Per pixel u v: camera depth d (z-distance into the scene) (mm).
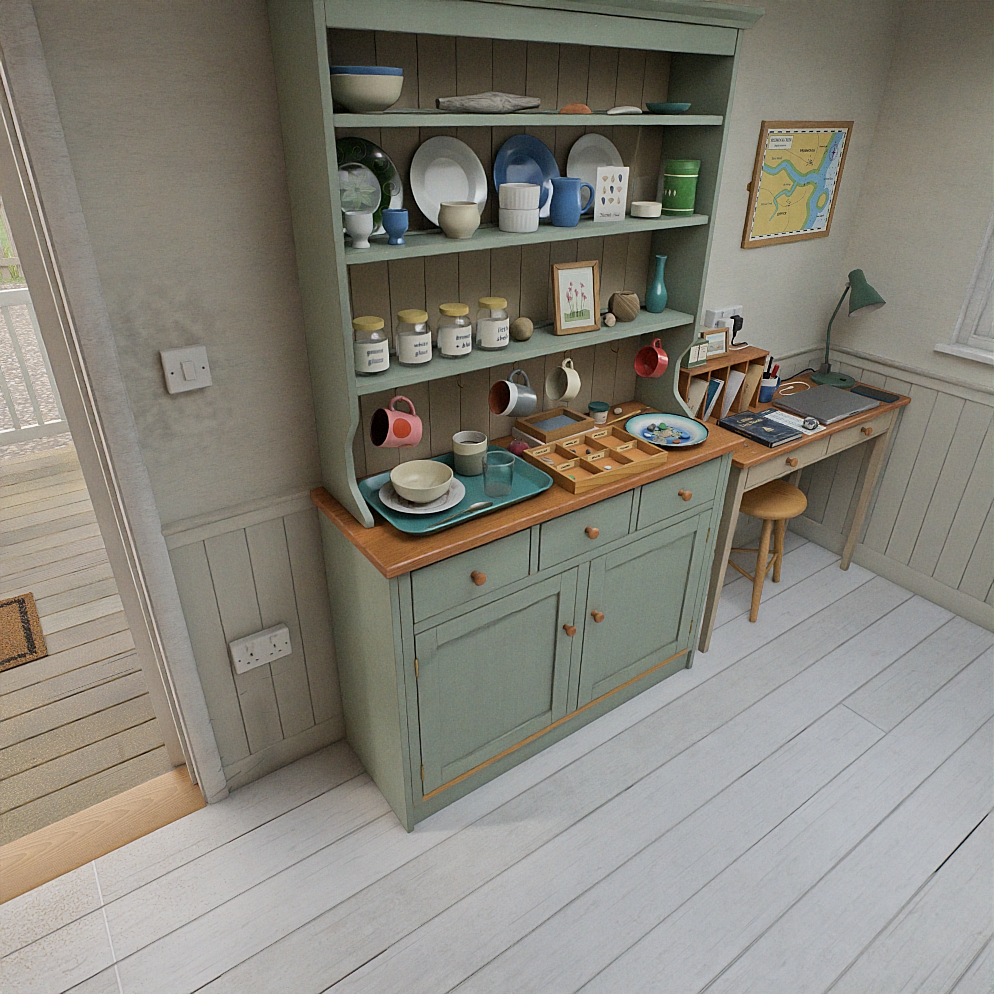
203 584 1652
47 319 1400
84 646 2463
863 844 1829
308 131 1241
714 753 2085
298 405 1620
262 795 1942
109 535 1642
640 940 1613
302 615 1855
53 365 1440
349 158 1418
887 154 2447
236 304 1450
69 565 2891
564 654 1927
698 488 1982
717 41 1604
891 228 2502
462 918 1653
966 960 1578
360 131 1417
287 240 1458
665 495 1902
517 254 1755
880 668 2408
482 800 1936
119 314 1333
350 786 1971
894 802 1941
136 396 1409
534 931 1629
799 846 1823
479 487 1708
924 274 2454
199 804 1908
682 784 1988
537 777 2004
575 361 2017
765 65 2038
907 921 1654
